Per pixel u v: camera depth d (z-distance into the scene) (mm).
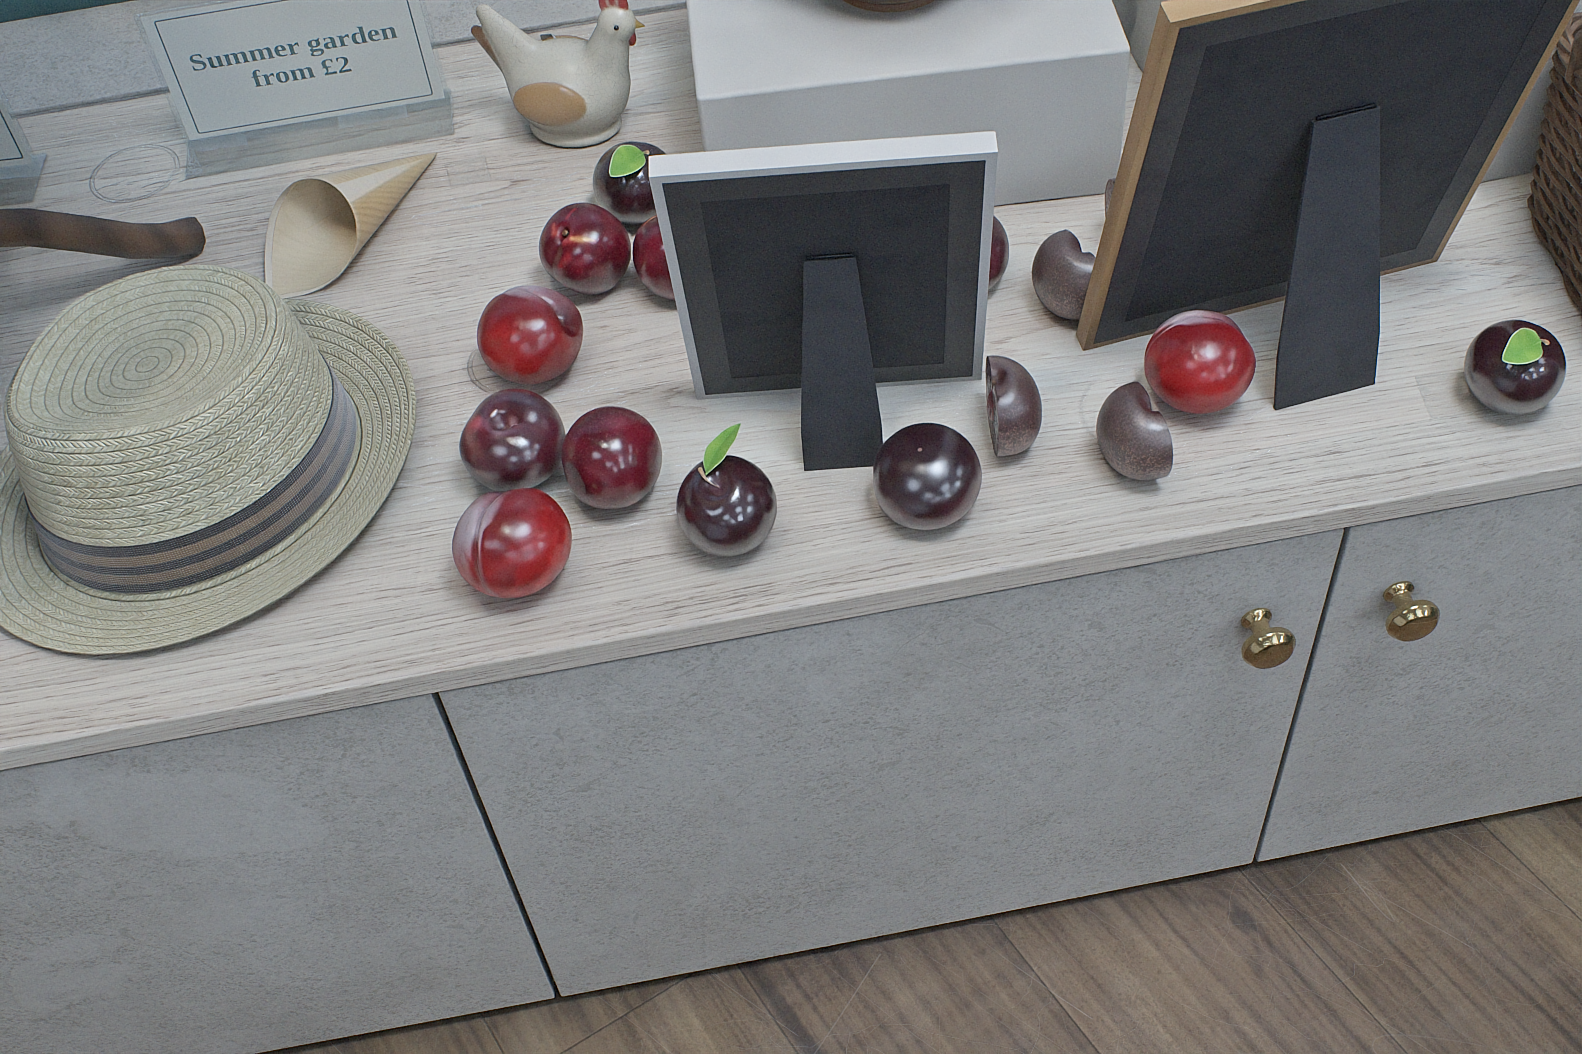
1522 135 1172
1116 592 1056
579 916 1241
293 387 1027
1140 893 1370
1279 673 1159
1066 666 1107
